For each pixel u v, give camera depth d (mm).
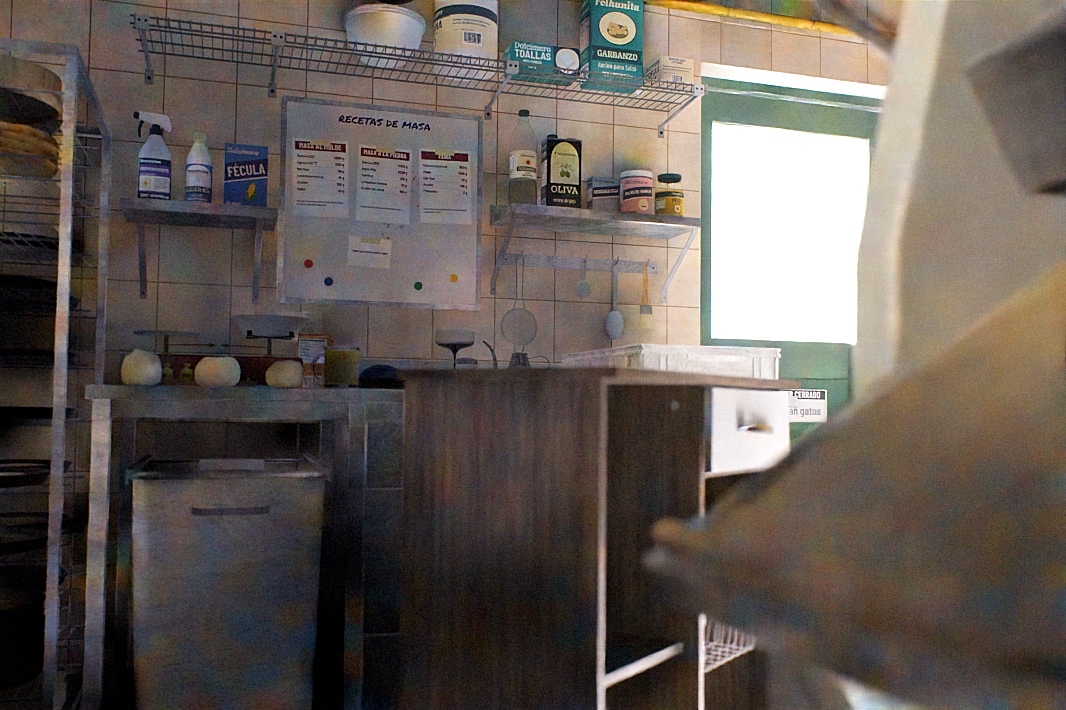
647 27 3298
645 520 1580
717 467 1547
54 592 2026
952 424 605
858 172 3741
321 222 2928
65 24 2741
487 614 1371
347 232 2951
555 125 3181
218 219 2707
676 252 3297
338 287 2936
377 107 2991
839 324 3687
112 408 2079
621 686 1591
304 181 2917
